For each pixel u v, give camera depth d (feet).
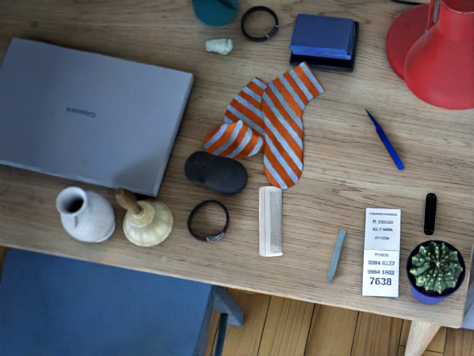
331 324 6.716
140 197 4.455
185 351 5.162
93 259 4.339
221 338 6.081
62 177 4.483
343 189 4.496
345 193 4.489
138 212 4.159
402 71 4.680
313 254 4.372
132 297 5.266
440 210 4.469
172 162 4.525
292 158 4.537
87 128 4.492
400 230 4.427
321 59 4.710
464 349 6.674
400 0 4.876
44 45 4.652
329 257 4.369
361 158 4.558
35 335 5.174
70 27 4.786
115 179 4.399
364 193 4.491
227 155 4.525
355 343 6.670
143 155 4.447
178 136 4.577
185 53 4.747
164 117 4.523
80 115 4.516
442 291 3.959
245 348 6.637
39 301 5.244
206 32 4.795
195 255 4.356
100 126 4.497
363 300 4.297
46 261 5.331
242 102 4.643
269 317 6.724
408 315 4.277
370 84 4.708
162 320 5.222
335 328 6.706
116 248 4.359
